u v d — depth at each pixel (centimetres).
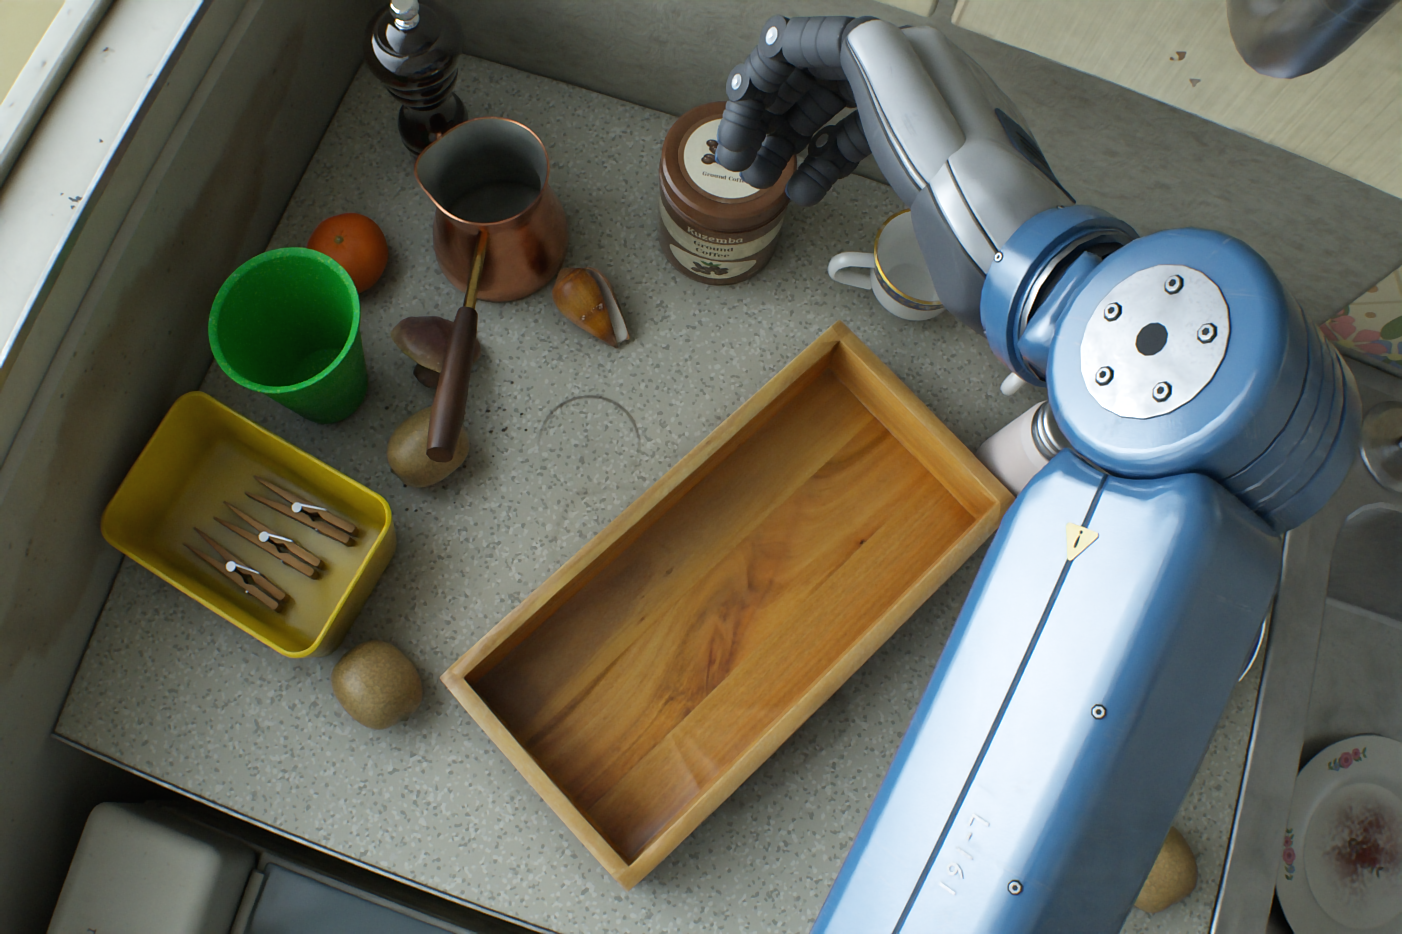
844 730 64.6
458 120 69.5
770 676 64.2
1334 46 13.7
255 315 61.8
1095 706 29.7
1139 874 32.4
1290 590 69.1
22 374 50.7
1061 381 33.5
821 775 63.8
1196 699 31.4
